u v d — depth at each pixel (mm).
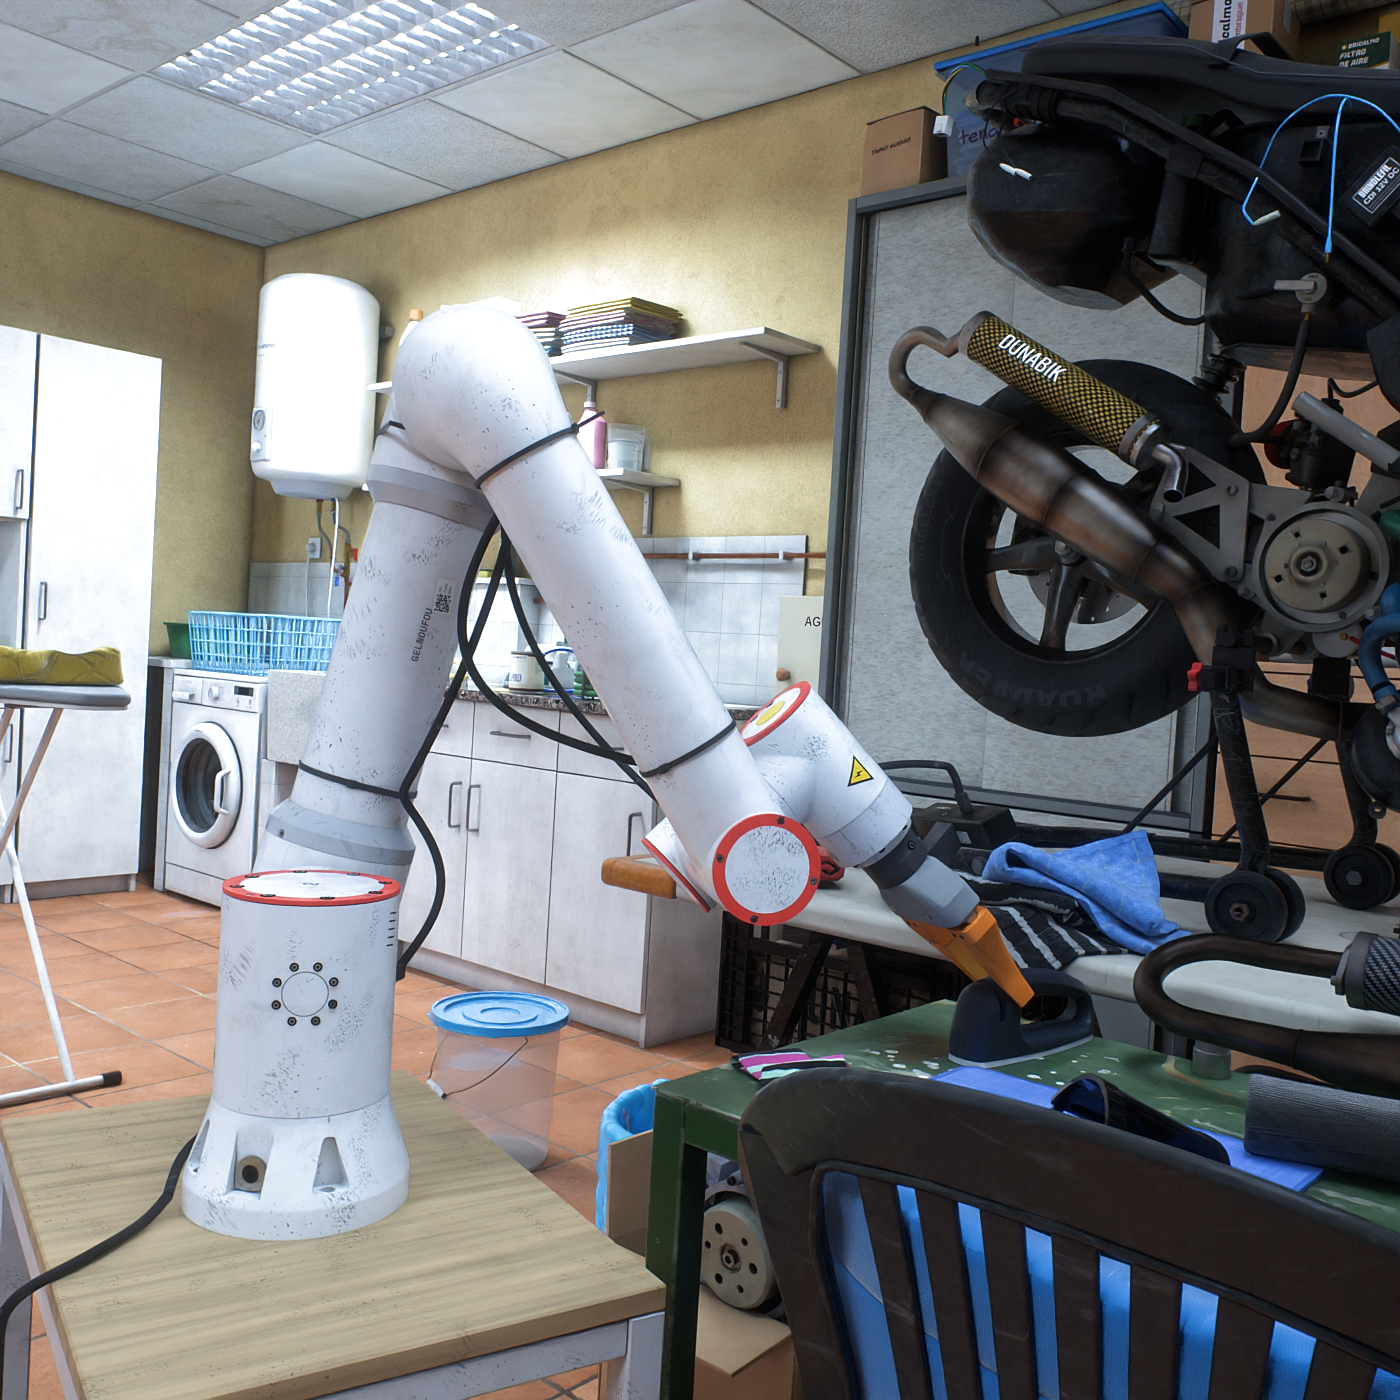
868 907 1479
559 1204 922
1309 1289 560
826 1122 731
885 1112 694
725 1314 1419
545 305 4596
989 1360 688
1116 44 1559
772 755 1063
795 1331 787
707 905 1058
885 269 3216
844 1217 779
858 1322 772
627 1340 805
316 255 5532
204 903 4928
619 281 4361
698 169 4140
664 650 926
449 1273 813
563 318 4281
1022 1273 654
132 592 4968
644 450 4274
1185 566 1492
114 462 4886
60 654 2790
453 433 905
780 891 945
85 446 4805
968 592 1798
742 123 4026
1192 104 1632
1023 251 1681
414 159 4595
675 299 4196
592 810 3570
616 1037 3545
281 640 5642
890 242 3207
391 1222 878
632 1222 1598
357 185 4898
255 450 4902
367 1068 884
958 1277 683
